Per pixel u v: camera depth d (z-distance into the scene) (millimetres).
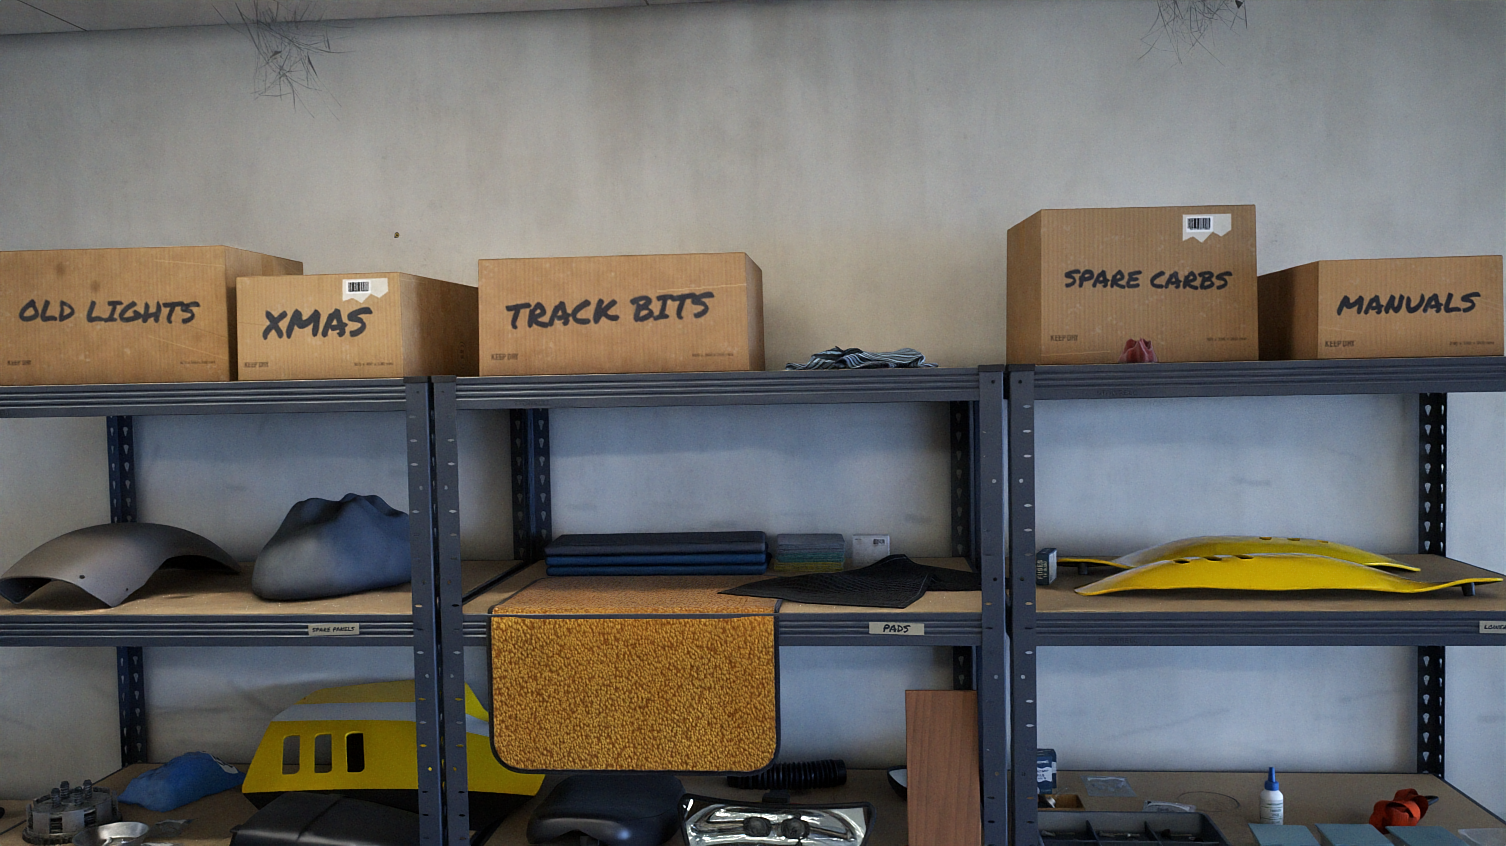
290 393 1988
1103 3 2435
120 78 2616
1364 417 2430
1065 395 1881
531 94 2542
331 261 2596
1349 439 2434
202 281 2154
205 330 2156
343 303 2083
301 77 2582
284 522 2223
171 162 2616
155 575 2454
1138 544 2480
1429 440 2406
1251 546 2211
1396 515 2434
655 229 2533
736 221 2518
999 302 2480
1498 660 2430
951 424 2484
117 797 2424
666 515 2560
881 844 2118
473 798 2272
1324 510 2445
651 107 2522
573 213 2546
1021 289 2193
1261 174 2425
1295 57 2408
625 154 2531
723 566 2316
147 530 2229
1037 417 2485
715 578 2252
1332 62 2403
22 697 2704
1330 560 2000
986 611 1906
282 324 2100
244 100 2595
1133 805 2284
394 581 2233
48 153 2638
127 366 2166
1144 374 1870
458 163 2562
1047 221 2036
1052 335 2043
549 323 2077
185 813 2341
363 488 2614
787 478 2535
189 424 2640
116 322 2164
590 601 2049
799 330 2518
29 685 2701
